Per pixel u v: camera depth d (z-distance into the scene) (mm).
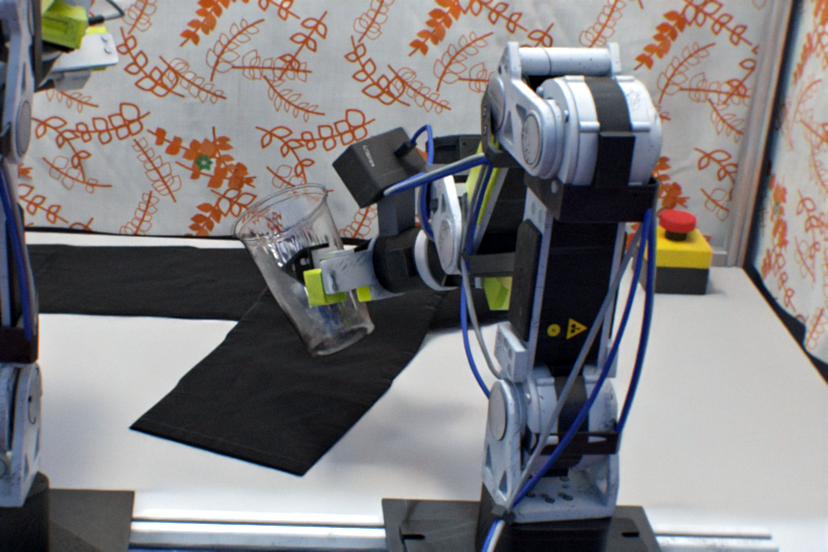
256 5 1674
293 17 1687
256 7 1675
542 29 1709
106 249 1705
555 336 1043
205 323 1560
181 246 1728
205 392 1416
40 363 1456
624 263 1001
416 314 1560
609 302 1008
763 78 1702
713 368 1544
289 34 1694
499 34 1699
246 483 1284
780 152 1729
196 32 1676
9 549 1056
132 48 1678
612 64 1046
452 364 1513
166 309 1574
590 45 1715
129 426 1358
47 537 1082
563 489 1092
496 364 1519
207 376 1445
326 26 1694
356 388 1443
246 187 1760
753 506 1305
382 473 1314
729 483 1338
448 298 1593
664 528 1207
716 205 1791
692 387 1502
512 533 1060
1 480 1052
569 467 1076
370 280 1295
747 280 1760
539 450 1035
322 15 1689
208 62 1690
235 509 1247
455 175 1207
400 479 1307
